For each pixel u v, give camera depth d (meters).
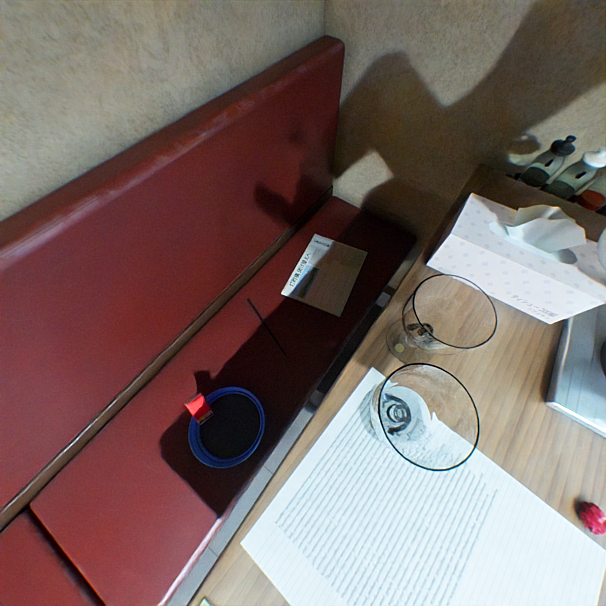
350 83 0.633
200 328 0.706
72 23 0.283
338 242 0.829
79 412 0.508
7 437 0.410
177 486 0.536
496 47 0.449
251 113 0.455
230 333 0.689
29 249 0.303
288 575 0.269
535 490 0.308
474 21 0.442
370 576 0.270
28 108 0.290
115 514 0.513
